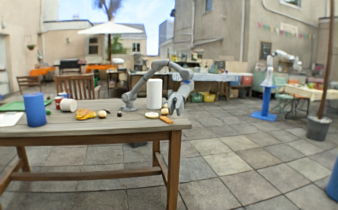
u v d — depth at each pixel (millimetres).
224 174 1977
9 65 5589
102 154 2315
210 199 1601
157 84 1506
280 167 2062
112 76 9050
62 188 1622
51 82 8230
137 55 4793
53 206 1381
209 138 2902
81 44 8810
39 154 2167
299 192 1596
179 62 5354
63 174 1524
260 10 5585
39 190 1542
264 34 5829
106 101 1764
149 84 1509
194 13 9905
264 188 1712
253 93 6081
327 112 4093
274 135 3000
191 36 10212
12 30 5472
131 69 5001
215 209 1477
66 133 1067
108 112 1431
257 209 1443
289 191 1636
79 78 2715
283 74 5611
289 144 2652
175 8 13165
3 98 4500
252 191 1681
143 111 1488
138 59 4820
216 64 5679
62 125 1133
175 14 13239
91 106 1584
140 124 1212
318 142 2677
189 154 2409
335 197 1383
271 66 3766
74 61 7690
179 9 12303
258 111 4415
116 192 1655
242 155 2376
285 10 5802
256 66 5827
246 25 5788
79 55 8918
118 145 2588
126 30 7058
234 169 2066
